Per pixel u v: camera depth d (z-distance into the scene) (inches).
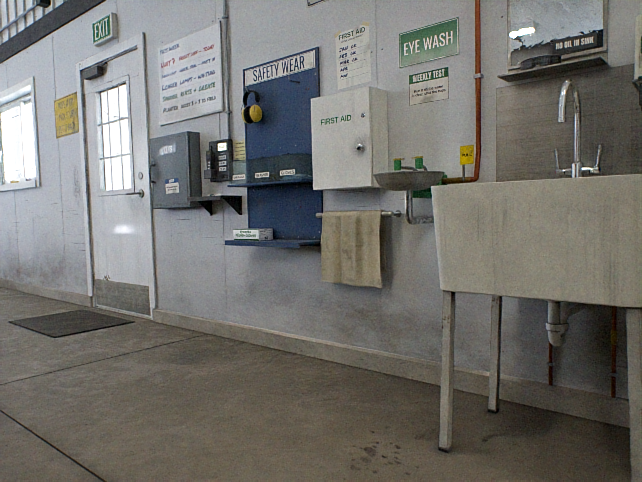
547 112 77.71
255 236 113.77
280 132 114.52
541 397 80.43
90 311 170.99
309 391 90.76
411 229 94.68
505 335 84.36
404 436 71.87
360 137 93.68
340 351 106.82
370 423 76.53
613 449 66.48
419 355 95.33
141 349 122.14
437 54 88.91
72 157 184.46
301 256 113.44
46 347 126.37
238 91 123.53
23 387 96.95
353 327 105.14
